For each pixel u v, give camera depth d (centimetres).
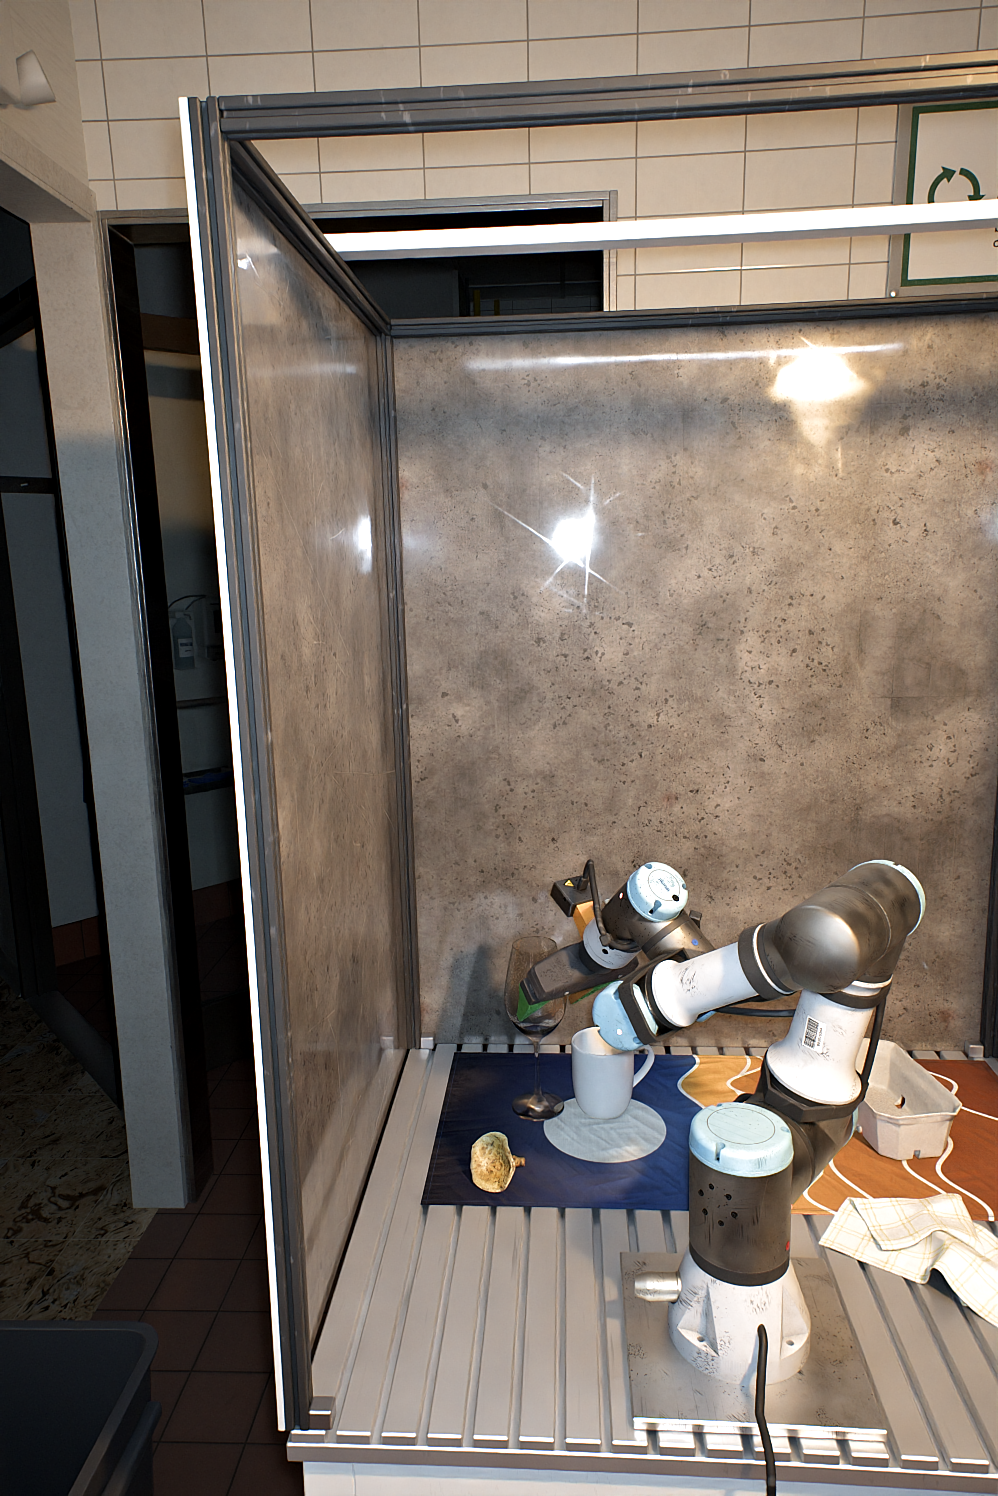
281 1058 81.9
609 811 146.7
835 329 132.3
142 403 216.9
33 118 182.0
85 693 219.0
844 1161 124.2
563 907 121.6
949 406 133.3
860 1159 124.5
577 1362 95.0
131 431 211.2
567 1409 90.0
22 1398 122.8
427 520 140.3
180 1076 237.7
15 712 342.7
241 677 76.0
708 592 139.7
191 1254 226.4
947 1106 126.4
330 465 107.5
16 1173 258.1
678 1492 88.5
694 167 194.9
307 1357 88.6
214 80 197.2
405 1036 152.3
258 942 80.1
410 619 143.1
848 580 138.3
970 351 131.9
